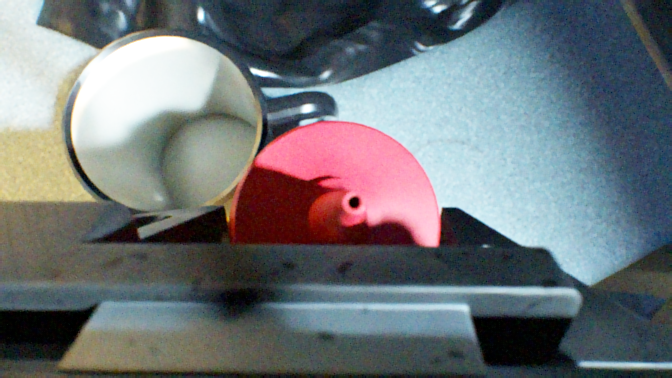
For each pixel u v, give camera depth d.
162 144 0.242
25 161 0.248
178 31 0.164
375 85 0.268
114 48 0.162
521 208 0.264
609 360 0.062
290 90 0.264
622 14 0.286
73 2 0.249
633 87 0.279
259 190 0.083
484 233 0.090
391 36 0.257
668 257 0.375
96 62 0.161
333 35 0.249
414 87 0.269
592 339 0.065
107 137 0.184
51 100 0.253
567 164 0.269
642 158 0.273
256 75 0.221
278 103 0.176
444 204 0.261
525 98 0.273
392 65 0.270
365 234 0.080
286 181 0.084
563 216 0.265
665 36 0.282
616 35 0.283
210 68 0.189
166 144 0.247
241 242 0.082
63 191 0.247
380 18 0.254
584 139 0.272
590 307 0.071
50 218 0.052
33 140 0.249
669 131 0.277
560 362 0.061
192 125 0.250
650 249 0.268
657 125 0.277
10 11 0.258
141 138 0.216
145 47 0.169
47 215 0.052
